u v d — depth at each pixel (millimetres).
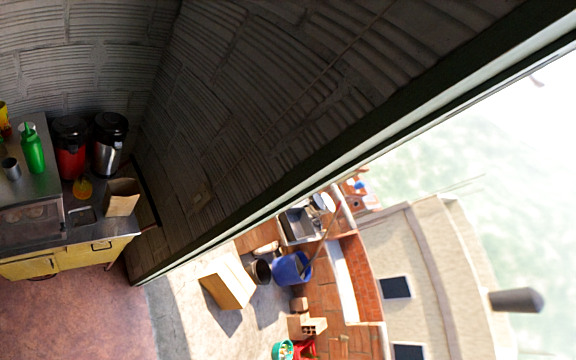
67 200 927
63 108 715
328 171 175
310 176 201
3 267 1085
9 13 283
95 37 391
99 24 345
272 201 315
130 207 812
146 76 548
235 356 1538
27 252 888
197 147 520
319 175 192
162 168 790
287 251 1610
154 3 264
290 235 1012
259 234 1373
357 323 825
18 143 599
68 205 921
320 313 1219
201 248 701
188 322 1634
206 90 362
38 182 560
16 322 1708
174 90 491
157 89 574
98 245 1006
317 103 134
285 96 179
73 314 1699
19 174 554
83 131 640
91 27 355
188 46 319
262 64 183
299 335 1356
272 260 1687
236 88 272
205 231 624
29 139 432
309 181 216
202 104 405
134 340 1635
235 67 241
